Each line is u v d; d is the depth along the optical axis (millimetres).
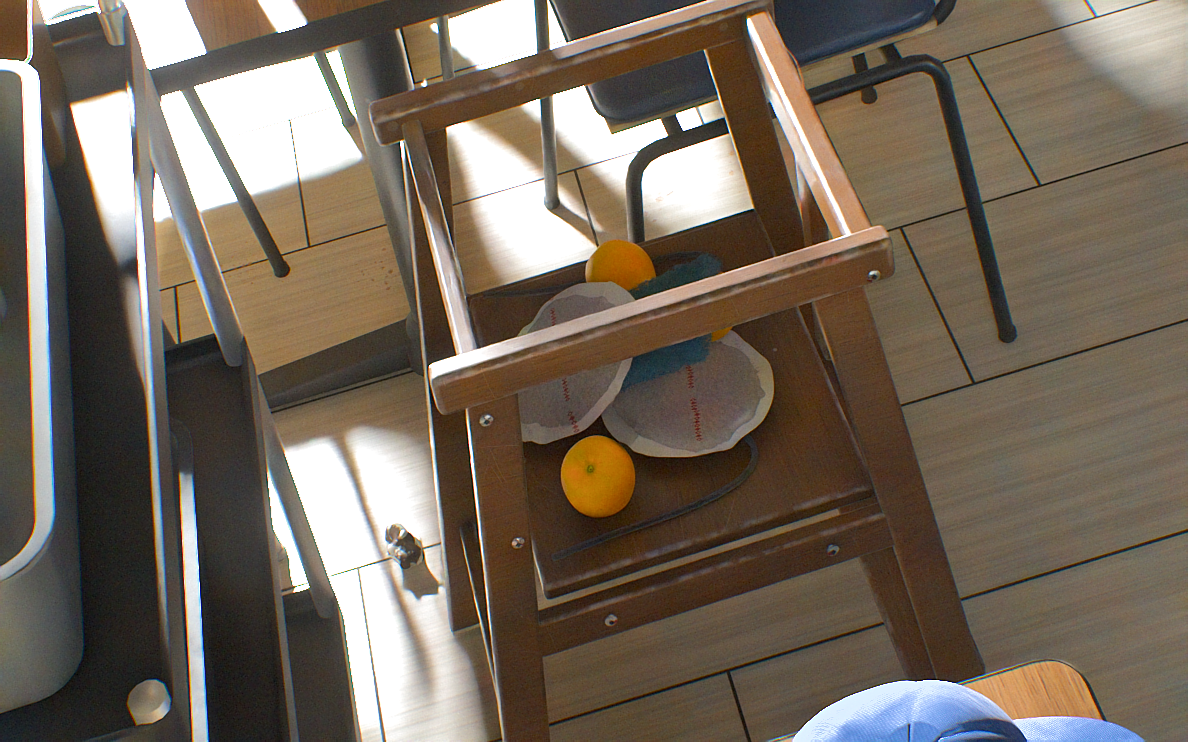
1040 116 2838
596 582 1762
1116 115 2812
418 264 1969
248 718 1703
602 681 2311
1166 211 2669
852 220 1640
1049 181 2745
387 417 2654
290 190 3007
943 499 2406
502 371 1596
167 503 1369
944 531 2374
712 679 2288
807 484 1781
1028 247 2667
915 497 1757
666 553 1761
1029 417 2470
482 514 1669
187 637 1606
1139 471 2385
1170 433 2416
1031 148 2796
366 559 2495
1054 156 2777
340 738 2126
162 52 1939
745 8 1853
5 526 1379
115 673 1284
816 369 1872
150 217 1592
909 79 2940
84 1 1991
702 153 2906
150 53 1941
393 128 1843
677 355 1799
